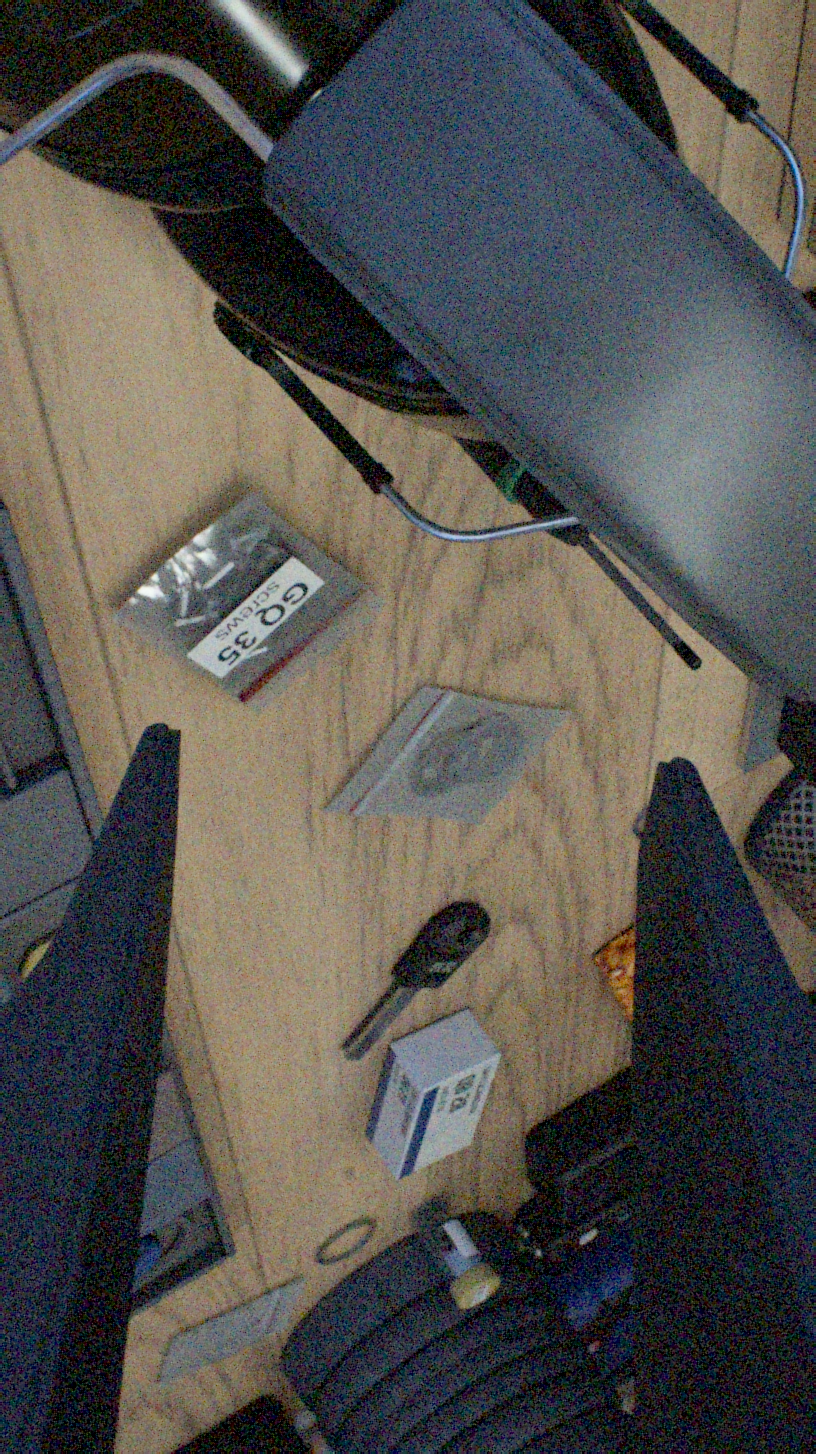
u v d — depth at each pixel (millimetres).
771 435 222
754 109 345
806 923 793
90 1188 131
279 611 501
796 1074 145
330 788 600
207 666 500
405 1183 863
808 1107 142
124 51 248
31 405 424
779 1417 133
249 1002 667
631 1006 822
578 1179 889
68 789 511
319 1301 907
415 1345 884
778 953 155
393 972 711
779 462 225
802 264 543
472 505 538
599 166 210
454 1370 875
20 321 406
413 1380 876
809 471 227
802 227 341
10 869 522
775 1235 135
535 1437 861
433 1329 886
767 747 740
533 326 214
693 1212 155
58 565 464
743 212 513
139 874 154
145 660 507
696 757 724
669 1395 161
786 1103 142
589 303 213
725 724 718
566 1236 958
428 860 666
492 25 209
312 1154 786
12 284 398
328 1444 932
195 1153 683
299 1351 914
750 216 516
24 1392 119
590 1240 979
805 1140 140
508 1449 856
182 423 453
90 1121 135
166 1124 655
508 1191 944
